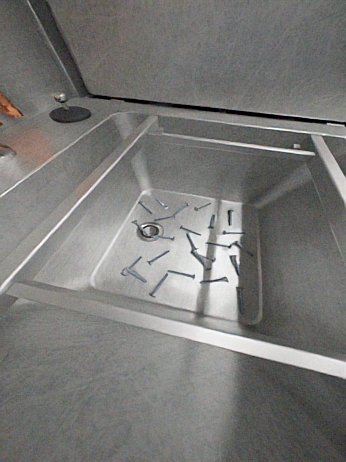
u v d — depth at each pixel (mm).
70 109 208
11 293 88
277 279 270
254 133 231
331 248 197
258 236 375
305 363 74
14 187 133
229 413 91
